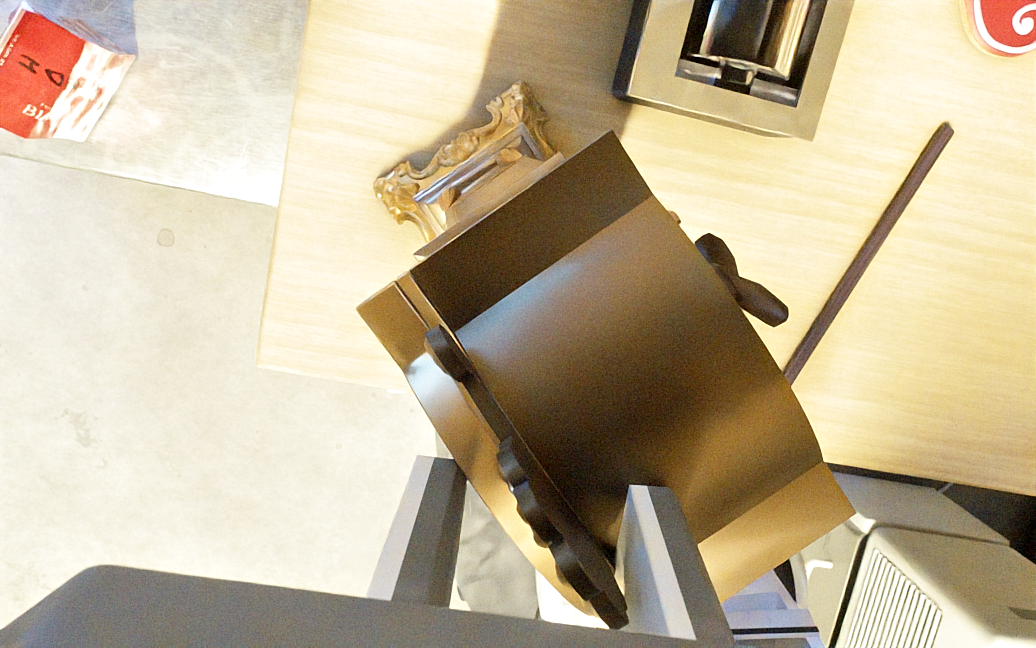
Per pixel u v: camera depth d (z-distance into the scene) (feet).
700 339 0.459
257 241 4.222
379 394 4.436
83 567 4.480
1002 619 3.249
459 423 0.468
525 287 0.483
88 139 2.595
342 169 1.378
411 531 0.385
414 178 1.332
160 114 2.600
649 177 1.426
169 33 2.556
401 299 0.479
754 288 0.569
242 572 4.566
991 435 1.582
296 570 4.591
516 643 0.258
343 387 4.411
